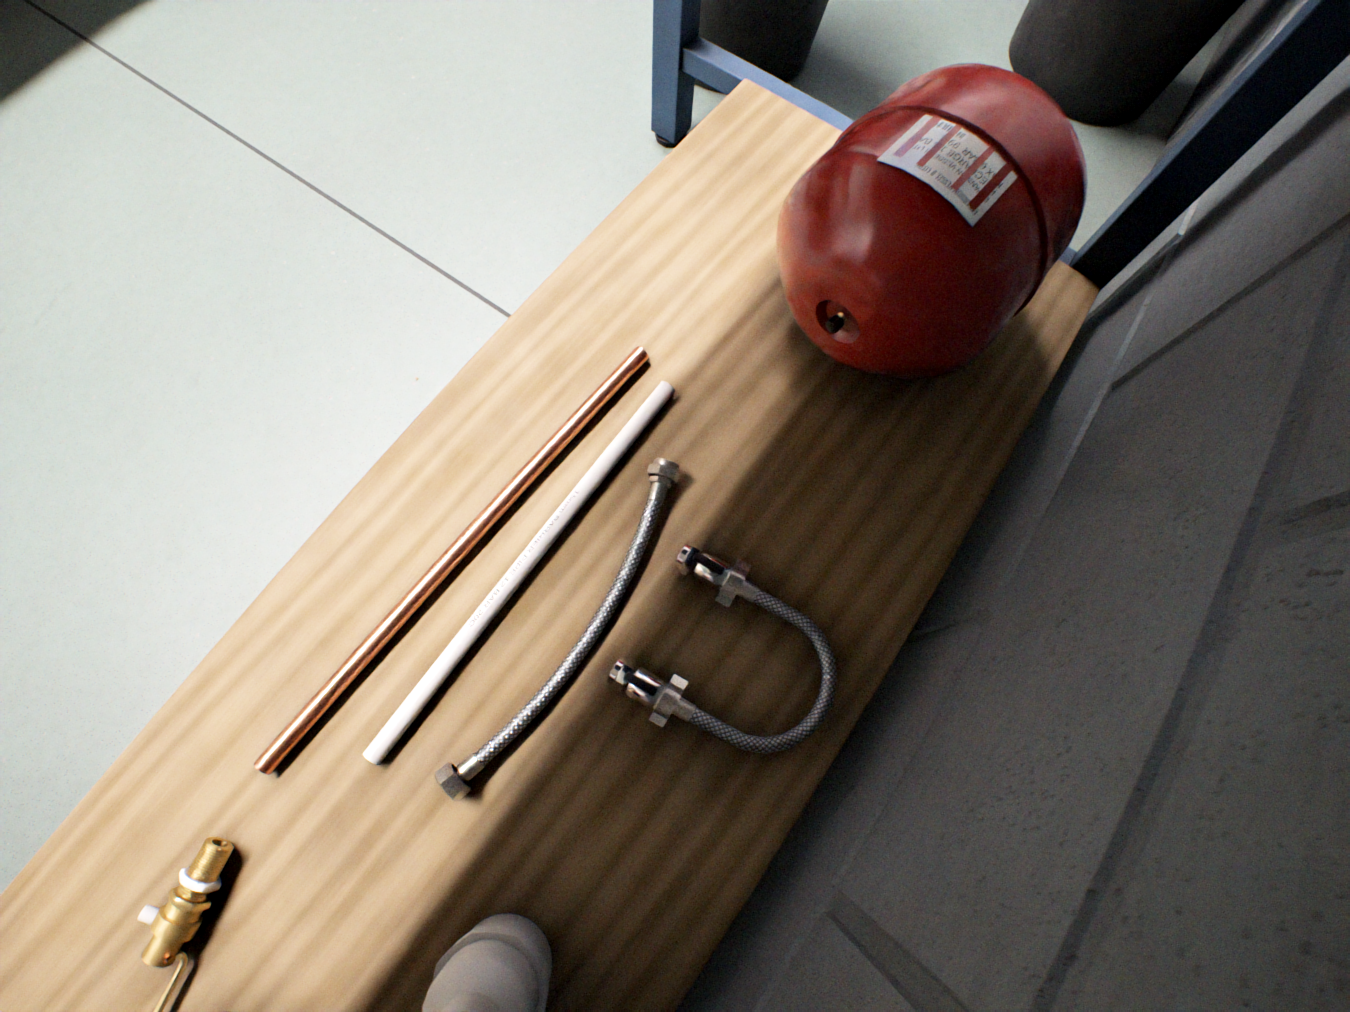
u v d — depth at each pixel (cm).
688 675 50.5
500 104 86.9
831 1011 31.2
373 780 46.8
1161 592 28.6
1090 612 33.5
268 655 48.9
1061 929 21.5
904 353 47.3
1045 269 46.8
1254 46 76.2
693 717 47.8
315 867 44.8
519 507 53.6
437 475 54.0
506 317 76.9
